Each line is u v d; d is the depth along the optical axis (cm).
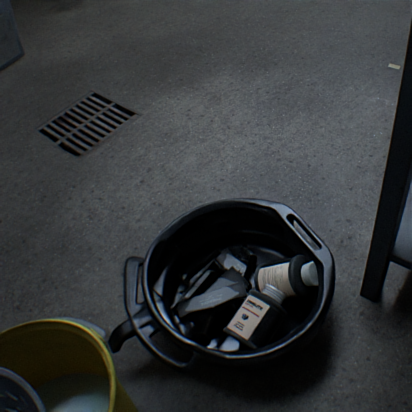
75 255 105.3
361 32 196.2
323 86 164.2
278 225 108.8
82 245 107.9
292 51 182.7
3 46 166.1
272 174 130.0
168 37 190.6
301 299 99.1
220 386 82.6
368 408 79.5
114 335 78.6
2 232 108.4
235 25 199.3
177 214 117.6
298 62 176.4
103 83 163.6
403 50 185.2
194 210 102.1
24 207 116.0
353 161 134.7
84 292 97.4
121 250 107.6
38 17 207.6
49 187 122.5
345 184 127.4
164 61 175.7
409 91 65.0
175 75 168.2
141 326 79.5
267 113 151.6
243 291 90.9
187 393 80.8
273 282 92.5
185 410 77.9
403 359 87.8
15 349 63.8
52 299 94.8
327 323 94.7
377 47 186.5
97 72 169.3
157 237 95.4
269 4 216.3
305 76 169.0
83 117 149.9
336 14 209.2
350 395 81.8
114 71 170.0
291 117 150.2
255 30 195.9
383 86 164.9
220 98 157.6
